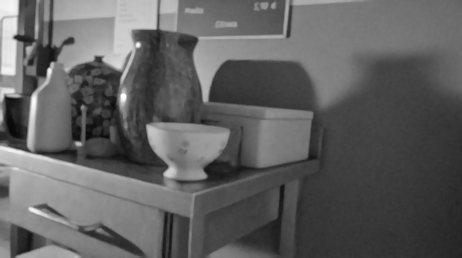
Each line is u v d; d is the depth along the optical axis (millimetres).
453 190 919
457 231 918
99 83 897
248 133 827
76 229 674
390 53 982
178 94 741
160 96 728
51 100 792
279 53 1143
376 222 1014
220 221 797
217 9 1243
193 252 641
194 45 792
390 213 995
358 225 1039
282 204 1154
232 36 1217
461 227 913
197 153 623
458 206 915
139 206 647
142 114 730
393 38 977
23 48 1735
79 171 708
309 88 1098
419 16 945
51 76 823
